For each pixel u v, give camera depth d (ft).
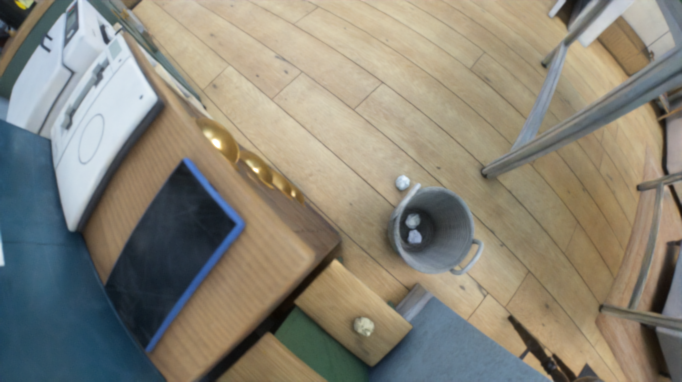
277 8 3.520
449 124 2.960
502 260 2.573
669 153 2.462
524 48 3.279
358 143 2.928
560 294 2.408
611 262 2.418
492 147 2.883
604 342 2.085
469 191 2.770
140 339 0.381
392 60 3.189
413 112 3.004
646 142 2.855
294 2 3.540
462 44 3.263
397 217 1.920
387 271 2.615
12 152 0.268
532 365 2.197
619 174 2.736
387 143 2.920
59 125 0.487
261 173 1.294
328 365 1.343
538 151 1.765
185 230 0.439
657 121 2.998
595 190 2.700
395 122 2.977
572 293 2.389
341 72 3.158
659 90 0.493
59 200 0.427
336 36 3.312
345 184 2.826
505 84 3.097
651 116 3.028
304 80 3.145
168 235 0.437
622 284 2.273
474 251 2.615
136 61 0.557
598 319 2.209
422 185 2.801
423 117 2.986
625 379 1.724
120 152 0.480
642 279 1.667
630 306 1.655
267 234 0.465
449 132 2.936
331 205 2.779
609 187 2.698
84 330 0.274
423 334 1.729
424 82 3.101
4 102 0.591
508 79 3.118
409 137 2.931
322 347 1.524
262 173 1.297
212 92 3.170
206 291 0.441
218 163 0.505
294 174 2.866
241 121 3.042
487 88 3.080
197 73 3.272
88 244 0.462
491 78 3.118
